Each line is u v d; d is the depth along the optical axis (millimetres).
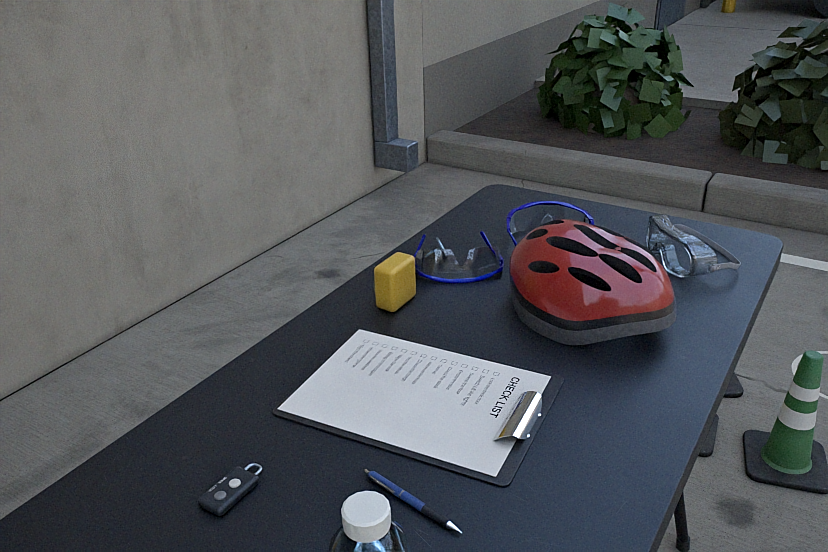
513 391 975
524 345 1079
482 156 3838
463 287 1238
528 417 909
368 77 3429
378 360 1046
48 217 2228
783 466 1859
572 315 1056
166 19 2422
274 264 2985
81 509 814
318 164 3264
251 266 2974
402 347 1074
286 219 3166
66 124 2209
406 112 3771
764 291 1220
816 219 3104
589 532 768
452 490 826
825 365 2282
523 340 1091
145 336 2527
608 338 1048
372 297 1215
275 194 3070
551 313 1076
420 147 3967
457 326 1130
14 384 2260
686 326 1114
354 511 525
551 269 1219
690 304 1170
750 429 2028
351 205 3513
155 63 2425
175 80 2508
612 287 1032
